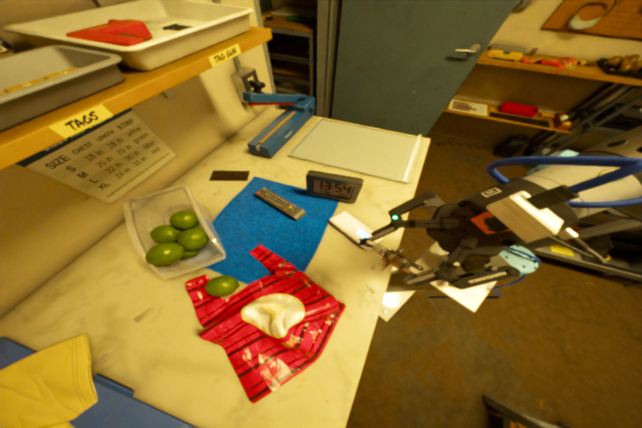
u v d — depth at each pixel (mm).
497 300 1313
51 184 424
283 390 386
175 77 305
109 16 371
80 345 410
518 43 1495
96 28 311
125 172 538
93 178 482
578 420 999
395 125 1842
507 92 1788
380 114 1762
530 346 1172
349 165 732
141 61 280
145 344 420
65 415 349
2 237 395
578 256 1347
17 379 372
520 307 1293
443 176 1958
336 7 1198
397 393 1036
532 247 1303
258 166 733
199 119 669
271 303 426
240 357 406
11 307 452
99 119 248
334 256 544
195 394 379
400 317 1239
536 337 1200
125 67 296
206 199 641
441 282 594
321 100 1788
